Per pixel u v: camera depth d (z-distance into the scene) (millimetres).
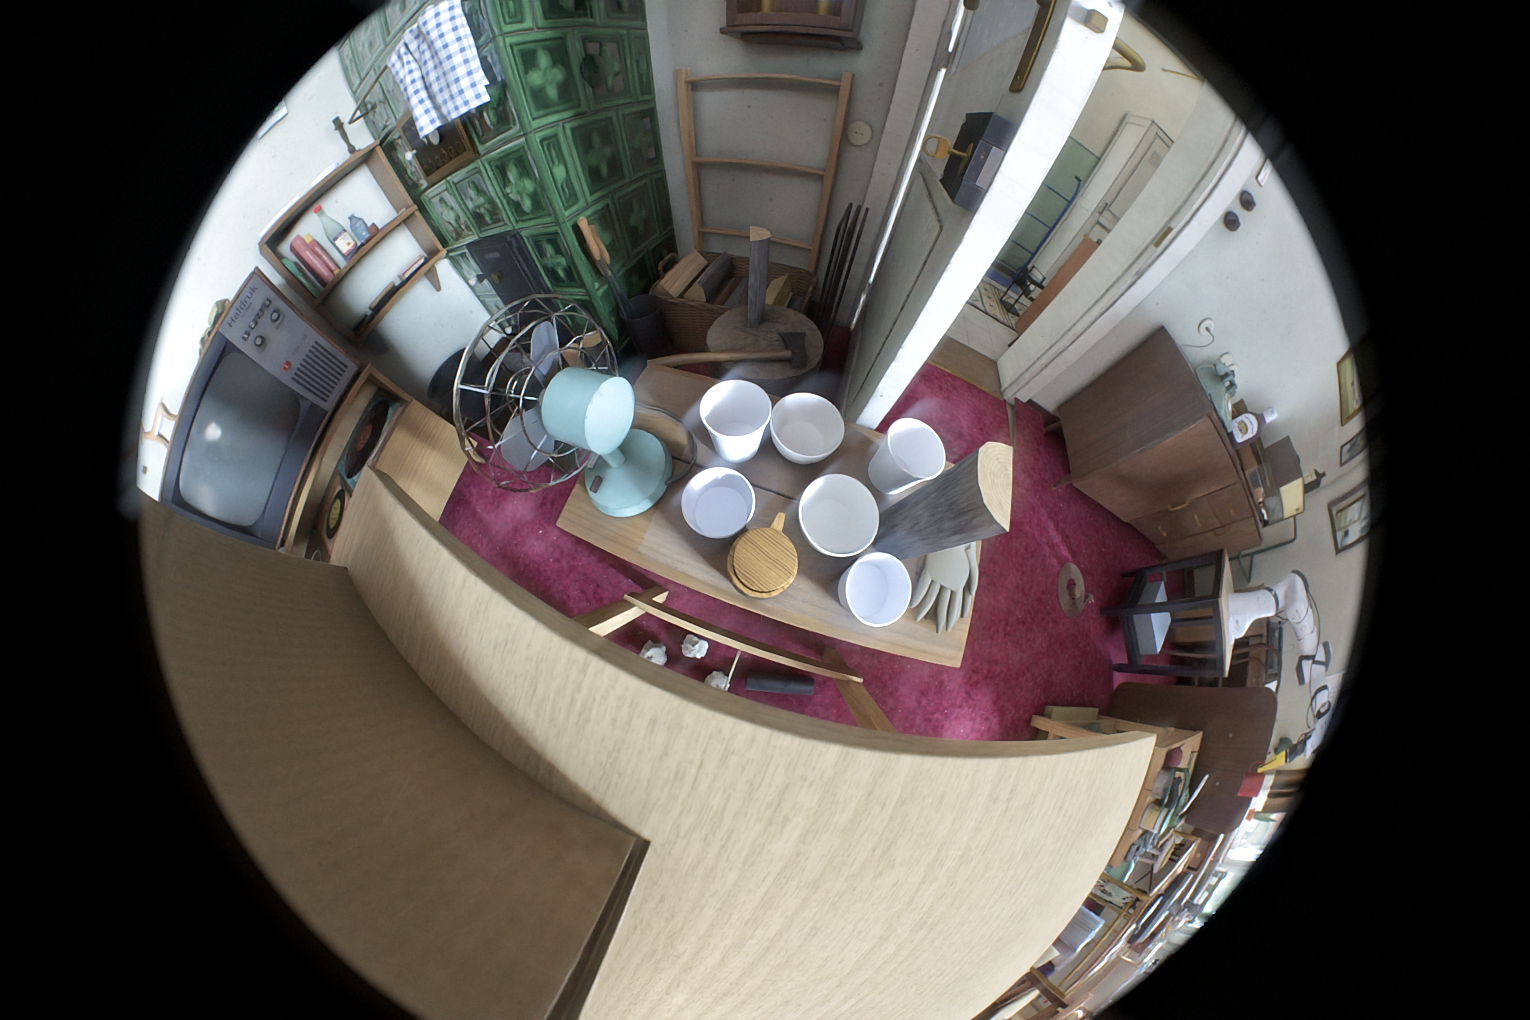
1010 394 1083
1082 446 789
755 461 457
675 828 68
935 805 71
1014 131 65
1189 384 281
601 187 495
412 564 93
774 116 456
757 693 727
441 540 102
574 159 368
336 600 58
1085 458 766
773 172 645
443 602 89
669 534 416
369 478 106
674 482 442
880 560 378
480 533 831
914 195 427
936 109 262
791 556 252
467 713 74
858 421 491
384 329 483
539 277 646
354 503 99
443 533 112
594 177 455
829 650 746
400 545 95
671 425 474
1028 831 57
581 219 458
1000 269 1716
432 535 100
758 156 599
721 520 416
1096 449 711
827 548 408
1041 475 993
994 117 64
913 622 384
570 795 69
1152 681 618
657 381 504
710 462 454
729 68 316
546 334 220
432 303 630
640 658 107
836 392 1060
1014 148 77
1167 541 653
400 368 614
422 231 392
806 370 610
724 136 545
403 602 86
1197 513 424
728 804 73
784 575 246
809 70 295
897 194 589
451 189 307
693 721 84
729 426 462
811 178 634
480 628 88
